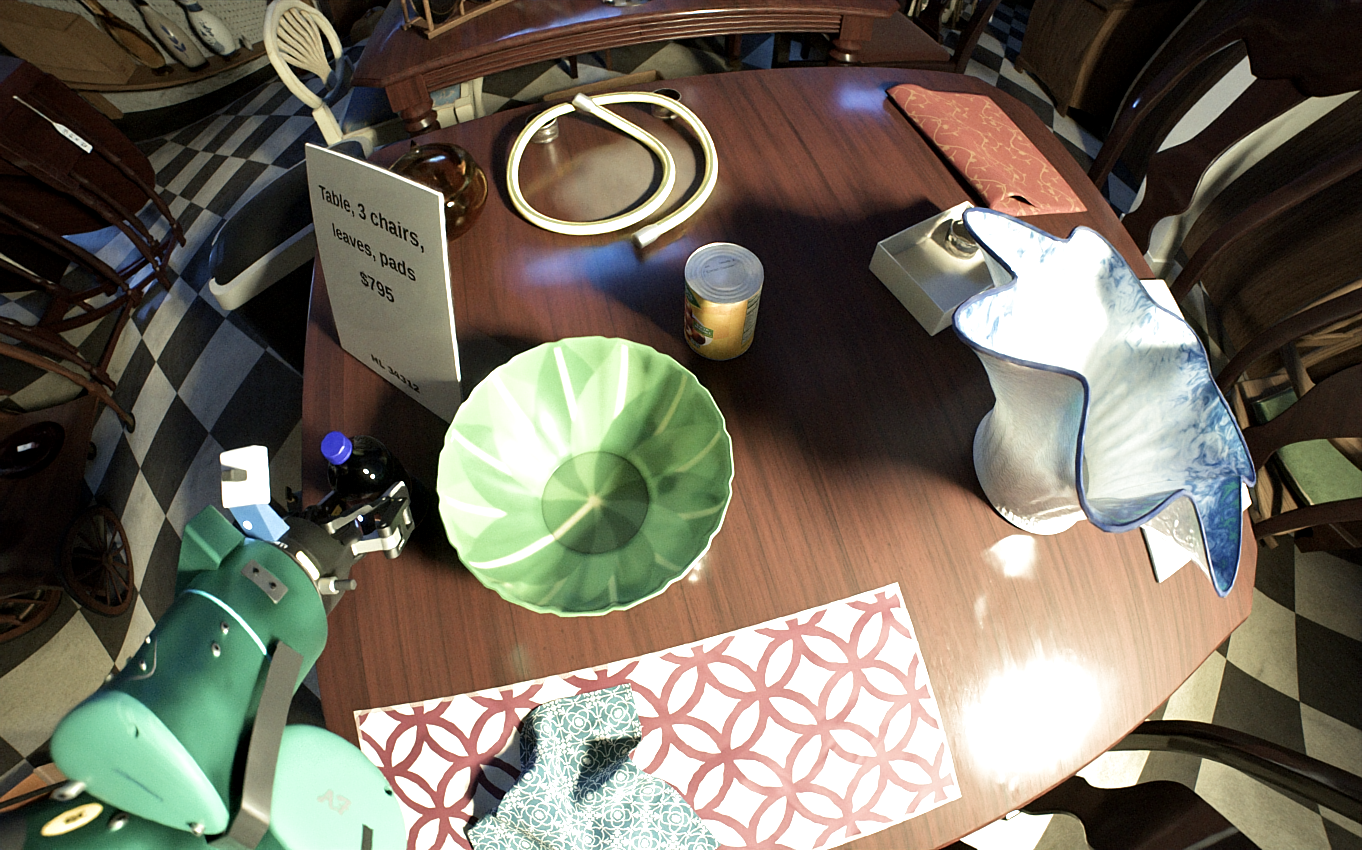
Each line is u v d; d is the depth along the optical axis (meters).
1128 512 0.349
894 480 0.627
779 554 0.600
